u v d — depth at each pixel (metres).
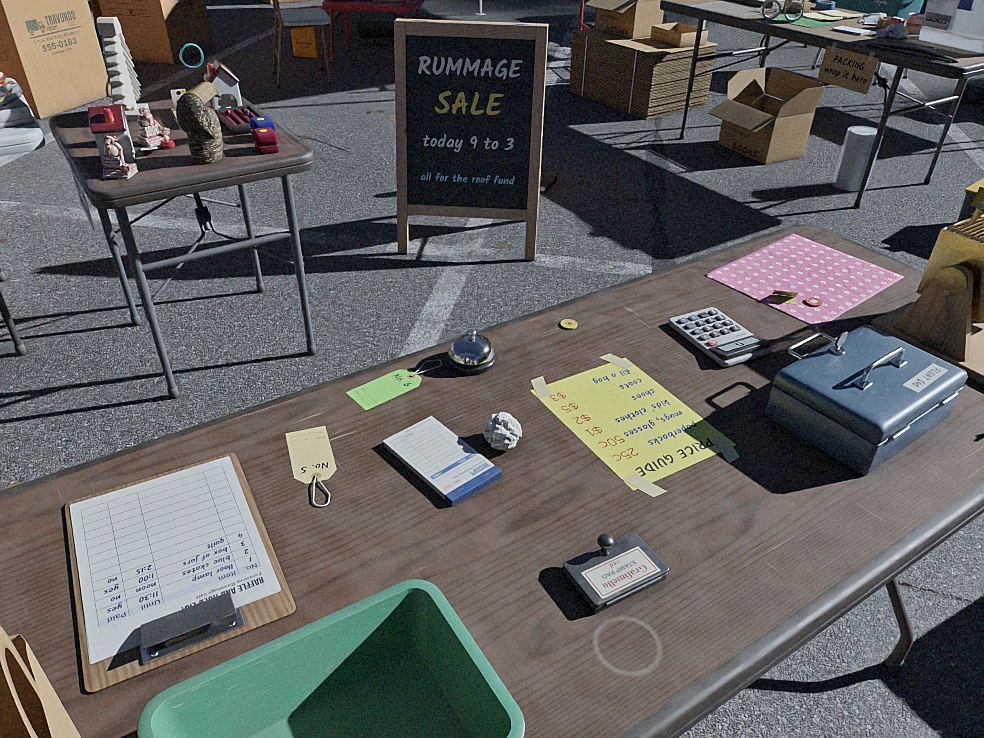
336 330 2.762
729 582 0.932
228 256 3.226
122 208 2.037
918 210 3.779
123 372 2.523
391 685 0.805
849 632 1.744
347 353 2.641
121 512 1.002
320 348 2.664
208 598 0.892
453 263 3.213
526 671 0.827
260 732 0.759
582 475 1.084
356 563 0.945
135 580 0.912
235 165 2.063
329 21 5.253
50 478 1.058
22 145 2.239
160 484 1.046
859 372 1.152
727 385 1.270
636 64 4.840
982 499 1.064
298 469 1.082
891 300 1.519
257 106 4.997
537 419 1.186
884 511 1.036
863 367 1.163
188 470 1.070
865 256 1.680
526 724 0.778
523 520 1.010
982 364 1.307
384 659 0.814
